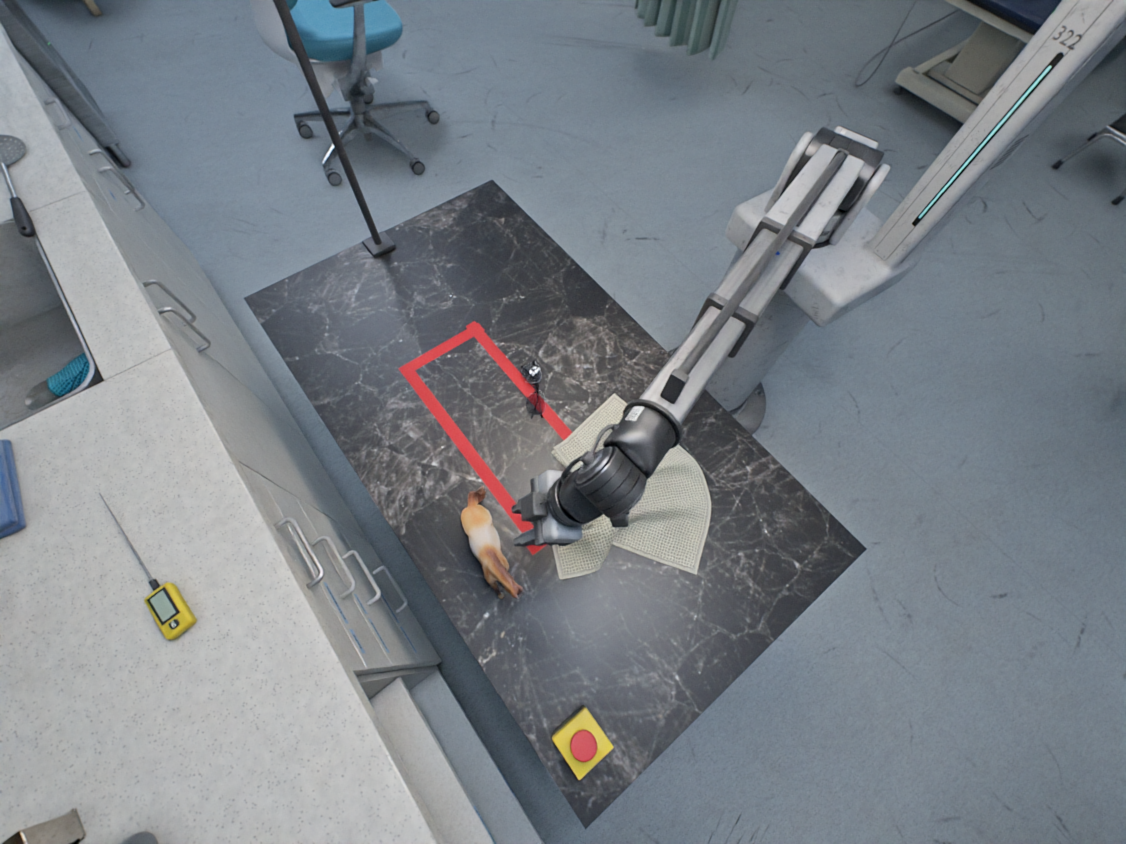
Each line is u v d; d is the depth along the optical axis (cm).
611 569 87.0
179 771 58.8
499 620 82.8
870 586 161.3
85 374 98.7
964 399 193.3
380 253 115.2
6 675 62.3
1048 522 173.0
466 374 102.9
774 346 134.3
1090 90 286.6
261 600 67.2
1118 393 197.2
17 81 112.0
